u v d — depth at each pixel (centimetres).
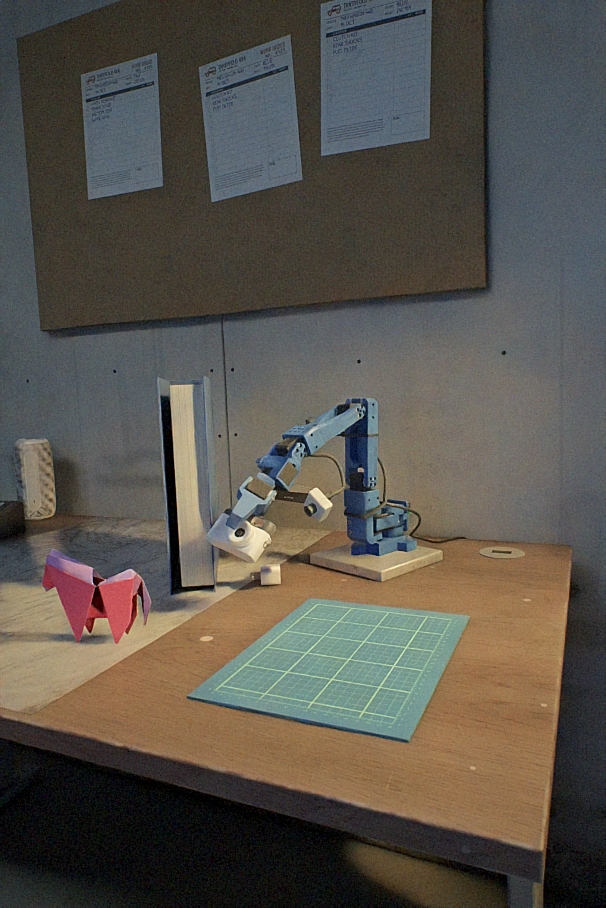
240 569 104.9
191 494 92.1
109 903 128.4
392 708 57.6
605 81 106.5
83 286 153.3
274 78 127.2
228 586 96.0
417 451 127.1
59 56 148.4
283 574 101.3
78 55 146.2
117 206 146.5
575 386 113.8
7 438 174.3
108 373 157.3
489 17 112.7
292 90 125.9
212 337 143.8
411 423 126.9
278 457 90.1
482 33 110.7
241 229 134.1
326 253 127.0
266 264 132.7
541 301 114.5
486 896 126.4
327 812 46.1
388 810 44.3
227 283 137.0
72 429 164.2
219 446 146.4
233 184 133.6
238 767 50.0
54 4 151.3
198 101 134.9
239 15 128.8
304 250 128.8
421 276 119.7
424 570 100.5
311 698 60.0
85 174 149.2
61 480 167.8
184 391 90.5
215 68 132.3
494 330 118.4
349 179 123.3
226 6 129.8
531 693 59.9
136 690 63.6
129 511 159.5
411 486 128.4
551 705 57.5
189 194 138.3
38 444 152.2
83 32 144.9
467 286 116.5
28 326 166.4
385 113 119.0
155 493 155.5
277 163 129.0
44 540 131.9
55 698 62.5
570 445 115.2
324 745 52.6
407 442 127.7
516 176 113.8
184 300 142.0
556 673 63.7
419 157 117.4
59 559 76.7
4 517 134.9
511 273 116.0
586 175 109.2
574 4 107.1
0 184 164.8
